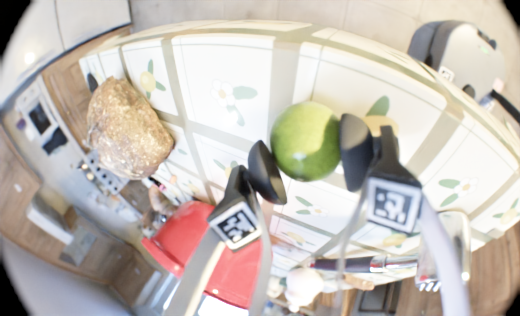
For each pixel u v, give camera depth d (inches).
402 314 31.18
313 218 7.52
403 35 17.53
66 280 32.38
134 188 62.61
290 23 5.16
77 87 27.74
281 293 65.78
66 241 33.10
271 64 3.75
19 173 15.43
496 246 11.59
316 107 3.12
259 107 4.70
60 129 30.48
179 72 4.95
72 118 29.35
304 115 3.00
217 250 2.77
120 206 58.76
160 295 75.94
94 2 17.90
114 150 5.95
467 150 2.43
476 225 3.21
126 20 31.25
